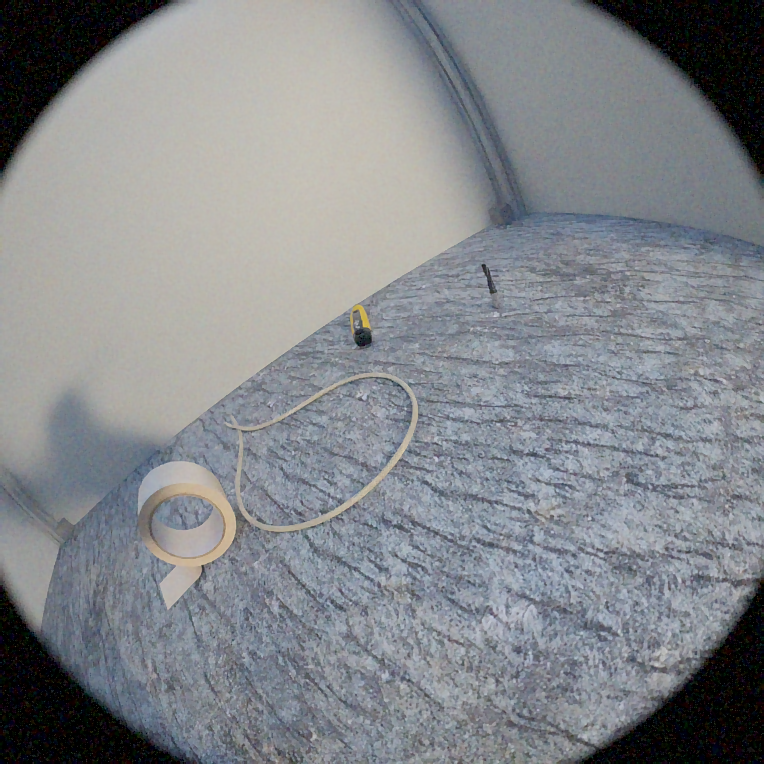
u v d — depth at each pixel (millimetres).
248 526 268
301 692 129
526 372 266
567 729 63
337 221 519
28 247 281
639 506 136
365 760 82
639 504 137
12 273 275
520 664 106
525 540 161
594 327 264
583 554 136
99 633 199
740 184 167
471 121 515
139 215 375
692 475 125
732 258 210
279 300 531
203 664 158
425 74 452
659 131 239
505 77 389
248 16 275
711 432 132
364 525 221
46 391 379
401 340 409
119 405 463
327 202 499
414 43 410
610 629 96
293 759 86
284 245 500
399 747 86
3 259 252
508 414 241
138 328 440
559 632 110
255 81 356
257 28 298
